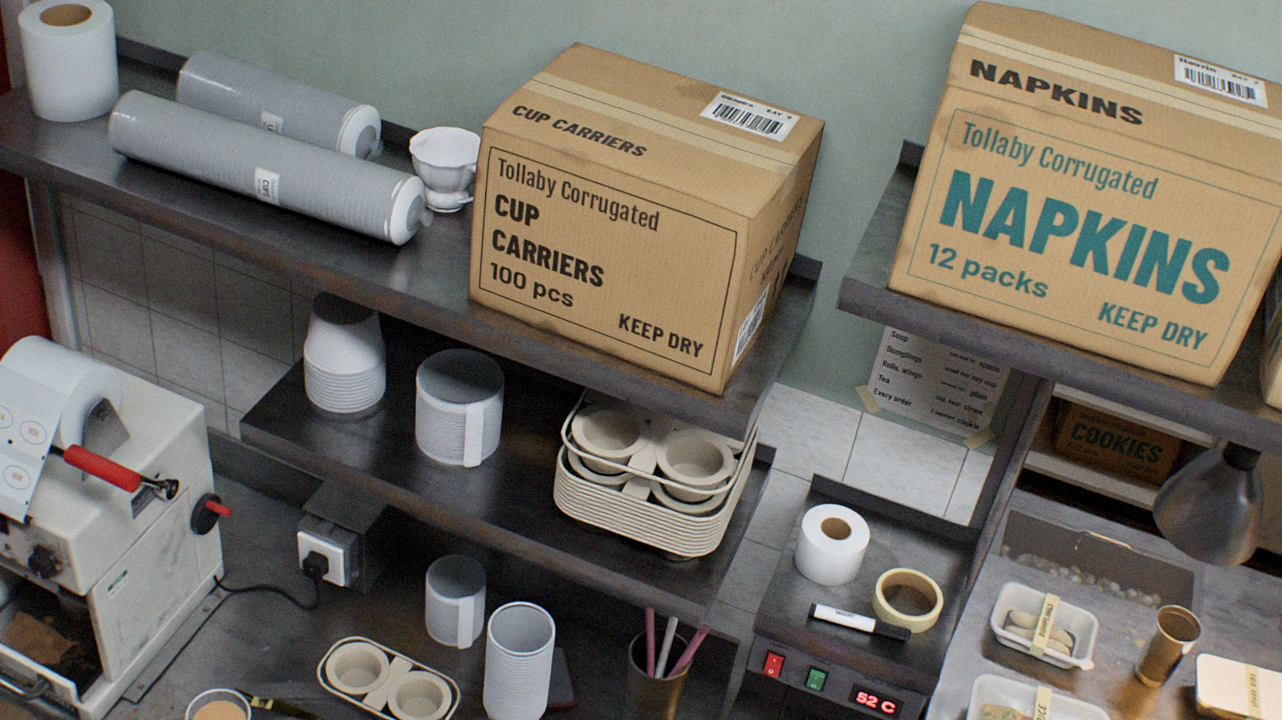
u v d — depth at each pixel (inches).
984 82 49.02
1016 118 48.29
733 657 83.94
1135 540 101.74
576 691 83.03
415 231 64.90
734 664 84.84
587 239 57.57
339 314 70.69
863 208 64.79
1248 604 97.57
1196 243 48.57
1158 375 51.86
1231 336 50.08
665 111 59.89
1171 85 51.62
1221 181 47.00
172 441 74.49
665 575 67.02
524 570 86.49
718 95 61.87
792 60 62.03
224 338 86.05
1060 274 51.04
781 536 77.85
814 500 74.18
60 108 68.78
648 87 61.55
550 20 65.34
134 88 73.18
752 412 58.95
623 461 65.71
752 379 60.55
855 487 73.77
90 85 68.88
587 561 66.99
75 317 90.81
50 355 69.52
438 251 64.86
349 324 70.18
